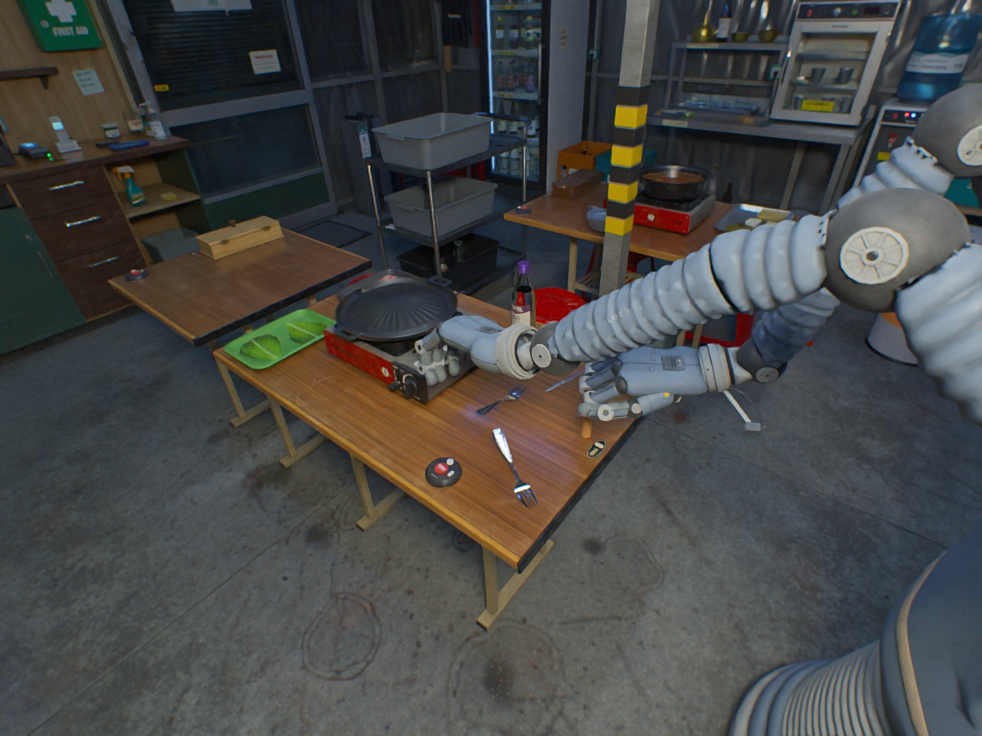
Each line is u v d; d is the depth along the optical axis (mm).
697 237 1937
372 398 1203
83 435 2215
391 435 1098
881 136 2930
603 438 1071
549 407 1157
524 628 1477
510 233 3983
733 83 3479
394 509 1839
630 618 1492
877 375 2389
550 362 735
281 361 1341
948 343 401
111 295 2903
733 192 3855
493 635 1464
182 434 2201
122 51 3001
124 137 3043
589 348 681
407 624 1497
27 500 1926
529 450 1049
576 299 2144
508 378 1251
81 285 2776
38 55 2724
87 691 1375
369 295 1345
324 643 1460
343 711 1318
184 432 2211
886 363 2463
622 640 1441
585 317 673
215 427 2231
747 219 2066
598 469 1005
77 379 2557
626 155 1387
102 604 1577
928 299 401
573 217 2155
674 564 1629
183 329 1492
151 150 2806
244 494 1917
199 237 1922
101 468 2050
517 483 970
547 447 1054
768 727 1078
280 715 1315
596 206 2259
